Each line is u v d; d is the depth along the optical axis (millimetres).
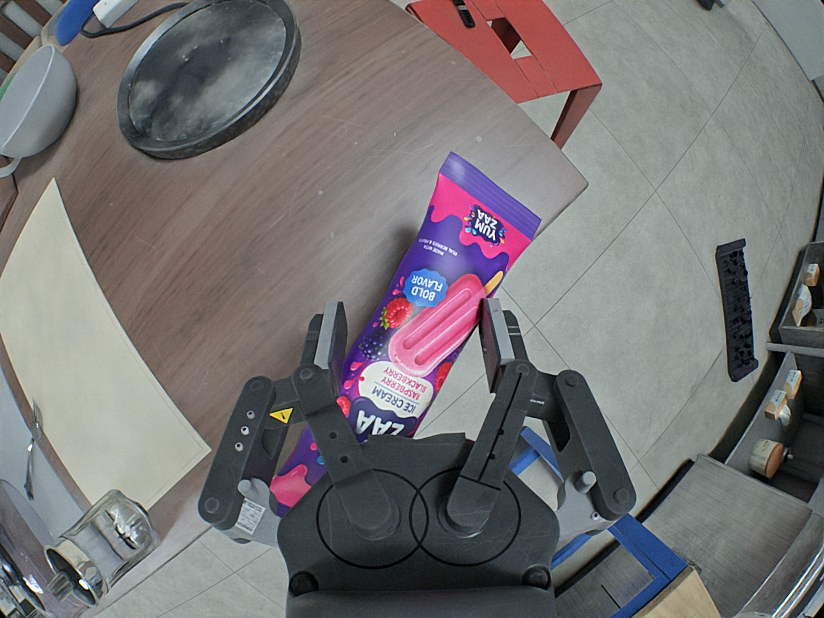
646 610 279
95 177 256
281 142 267
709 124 1016
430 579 83
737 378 976
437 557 88
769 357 1043
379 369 160
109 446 258
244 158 266
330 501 101
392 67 272
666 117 1001
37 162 248
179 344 264
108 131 256
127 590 258
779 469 891
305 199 269
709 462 873
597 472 103
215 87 248
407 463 111
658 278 998
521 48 968
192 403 265
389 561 88
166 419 262
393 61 272
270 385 132
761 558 424
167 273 263
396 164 273
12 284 246
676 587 275
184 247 264
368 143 271
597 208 983
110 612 884
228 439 114
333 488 105
